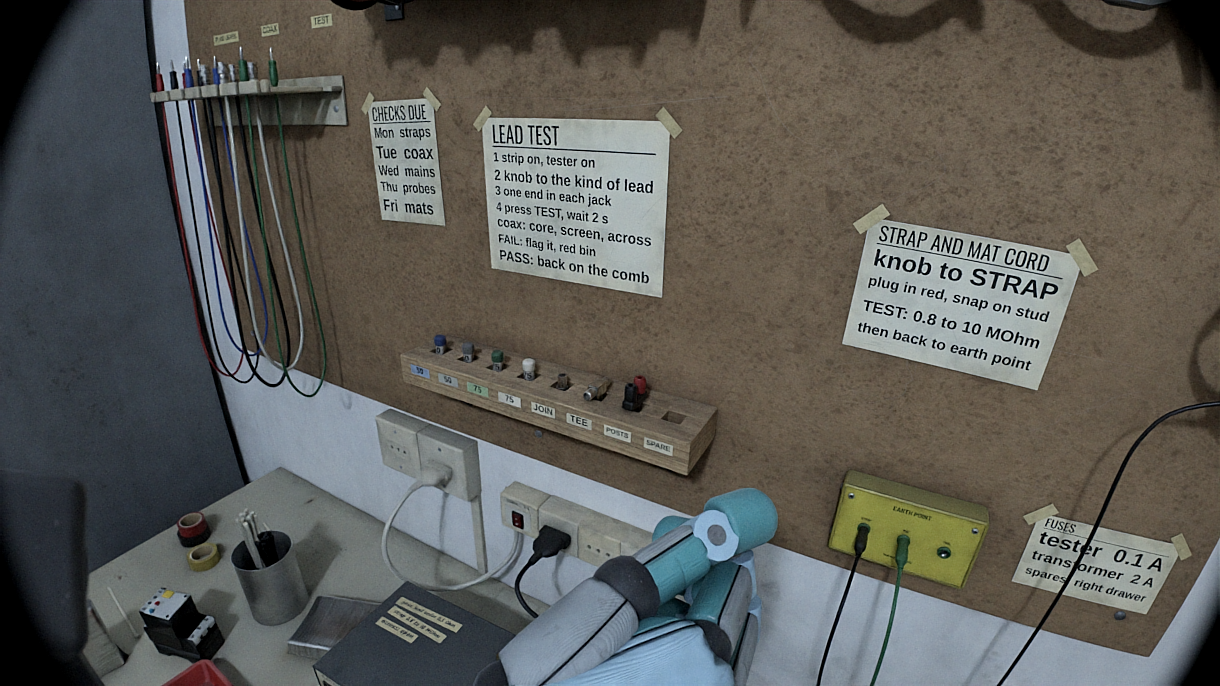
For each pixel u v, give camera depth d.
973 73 0.359
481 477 0.784
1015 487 0.436
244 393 1.057
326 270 0.764
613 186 0.516
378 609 0.652
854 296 0.448
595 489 0.686
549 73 0.508
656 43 0.454
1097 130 0.334
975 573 0.476
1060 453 0.411
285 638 0.720
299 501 0.986
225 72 0.605
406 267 0.685
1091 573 0.424
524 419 0.570
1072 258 0.366
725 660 0.160
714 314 0.513
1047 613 0.395
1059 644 0.474
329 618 0.732
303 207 0.744
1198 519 0.370
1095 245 0.357
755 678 0.670
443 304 0.676
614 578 0.167
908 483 0.479
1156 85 0.306
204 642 0.663
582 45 0.484
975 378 0.425
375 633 0.620
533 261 0.588
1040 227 0.370
